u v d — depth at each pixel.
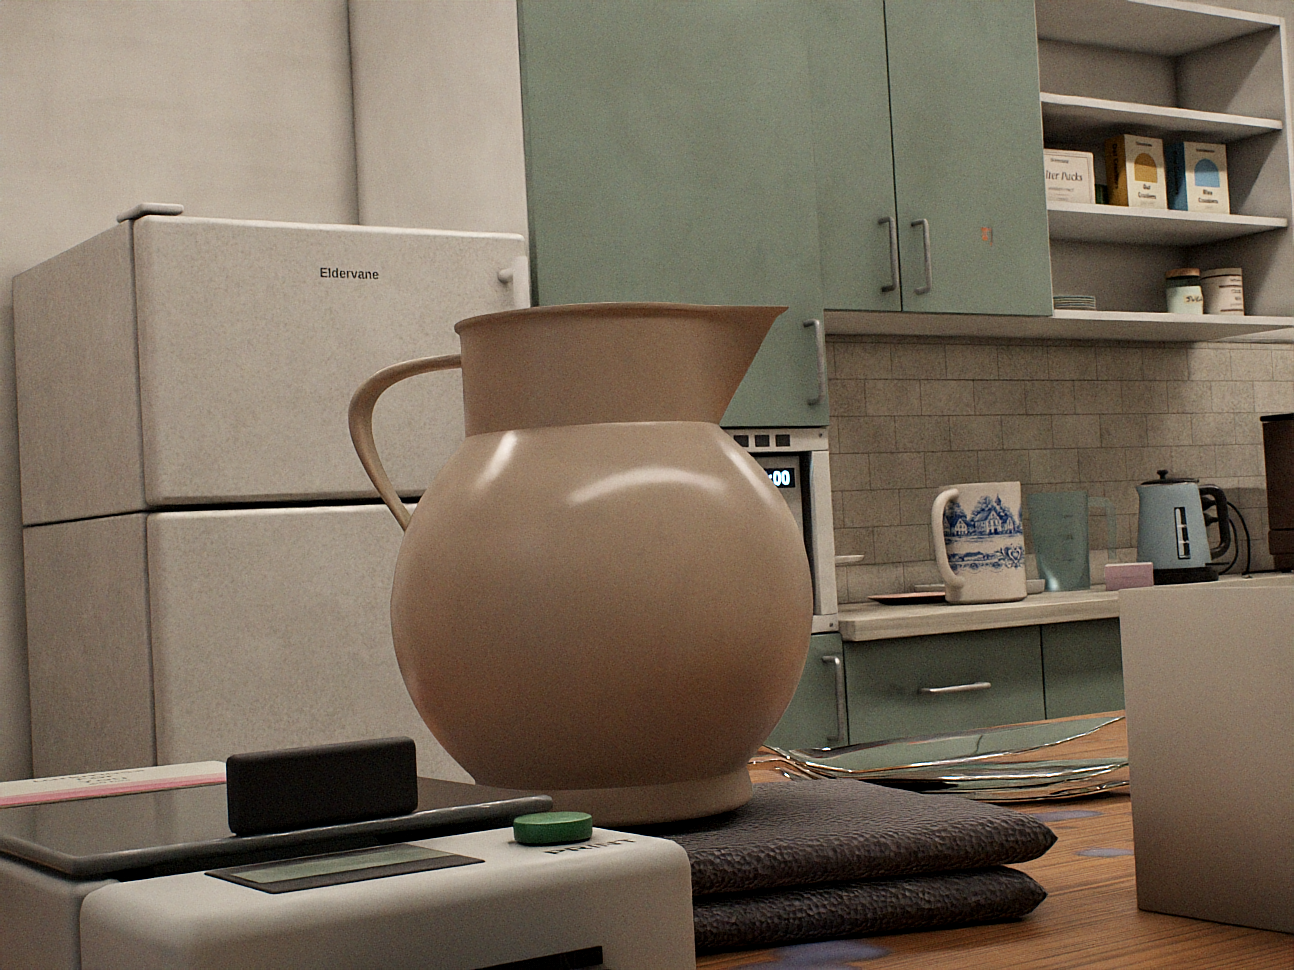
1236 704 0.589
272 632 2.625
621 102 3.036
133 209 2.590
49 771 2.958
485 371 0.644
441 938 0.377
